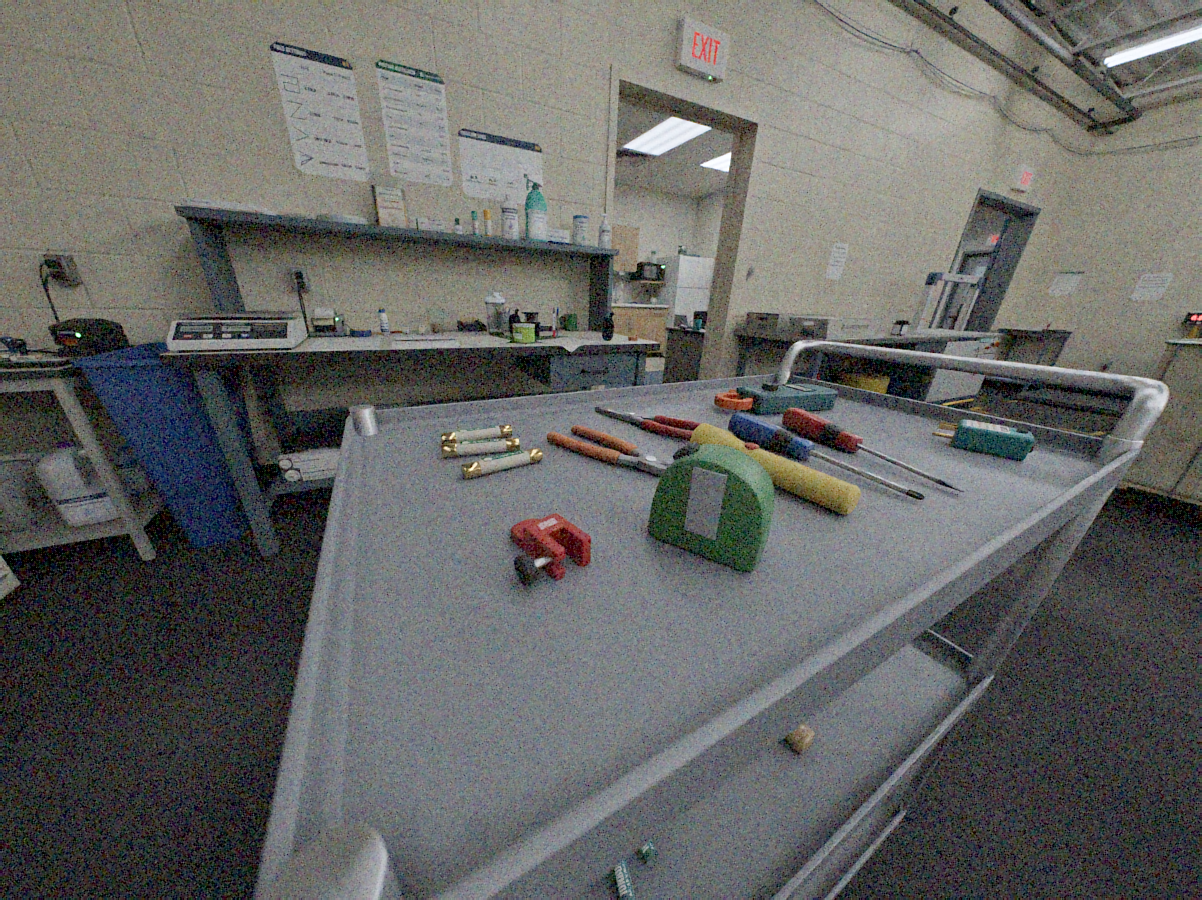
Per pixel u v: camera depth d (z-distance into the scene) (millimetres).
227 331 1206
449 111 1785
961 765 895
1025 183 4051
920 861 737
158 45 1364
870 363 3834
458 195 1918
